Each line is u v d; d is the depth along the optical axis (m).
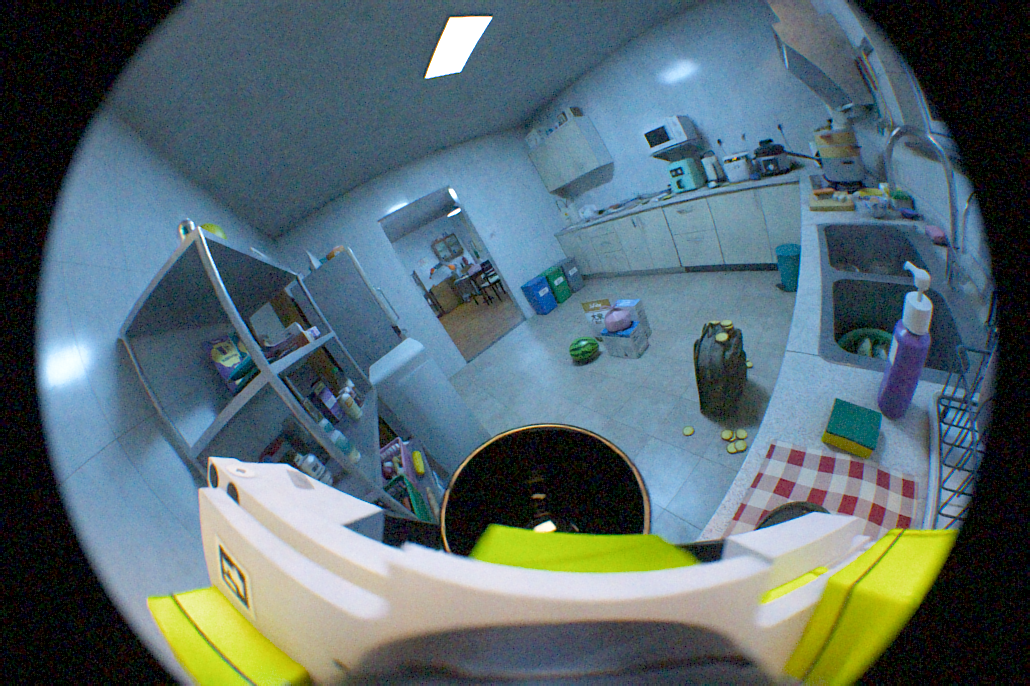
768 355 1.157
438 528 0.096
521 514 0.165
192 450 0.286
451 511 0.103
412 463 1.182
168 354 0.341
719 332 1.012
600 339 2.296
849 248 0.413
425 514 0.792
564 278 3.591
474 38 1.039
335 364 2.157
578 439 0.126
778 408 0.259
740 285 1.830
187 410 0.353
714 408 1.073
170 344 0.361
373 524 0.053
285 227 2.111
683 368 1.516
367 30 0.611
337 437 0.638
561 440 0.130
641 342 1.859
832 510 0.112
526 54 1.466
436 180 2.930
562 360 2.373
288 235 2.211
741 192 1.512
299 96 0.782
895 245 0.224
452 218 7.516
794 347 0.307
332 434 0.632
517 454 0.136
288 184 1.518
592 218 3.276
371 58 0.847
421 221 6.620
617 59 1.737
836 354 0.231
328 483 0.594
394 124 1.755
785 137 1.116
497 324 4.261
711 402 1.068
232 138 0.650
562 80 2.182
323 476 0.589
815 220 0.522
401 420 1.365
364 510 0.053
